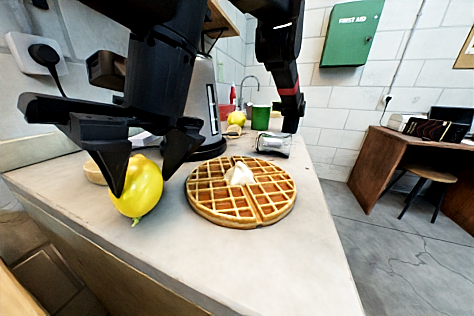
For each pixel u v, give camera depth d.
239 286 0.114
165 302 0.164
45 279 0.369
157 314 0.209
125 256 0.150
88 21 0.374
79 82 0.379
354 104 1.484
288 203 0.177
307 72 1.531
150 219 0.175
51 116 0.085
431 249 1.000
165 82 0.120
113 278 0.225
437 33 1.099
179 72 0.123
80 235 0.194
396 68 1.267
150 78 0.115
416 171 1.167
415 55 1.193
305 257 0.134
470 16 1.000
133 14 0.093
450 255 0.953
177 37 0.111
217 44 1.037
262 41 0.294
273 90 1.719
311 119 1.688
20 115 0.297
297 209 0.191
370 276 0.861
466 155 1.207
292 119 0.534
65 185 0.236
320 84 1.528
